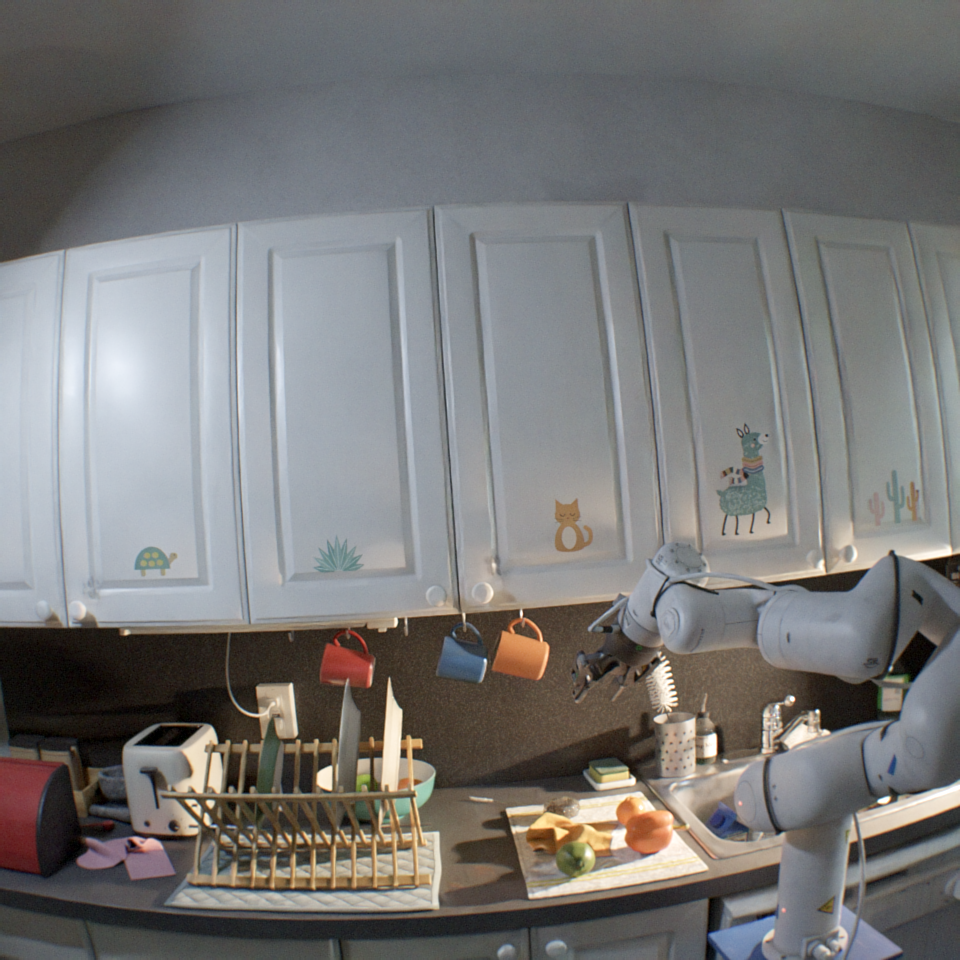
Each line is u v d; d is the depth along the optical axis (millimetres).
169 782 1328
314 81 1769
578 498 1406
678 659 1711
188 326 1393
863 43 1553
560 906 1043
